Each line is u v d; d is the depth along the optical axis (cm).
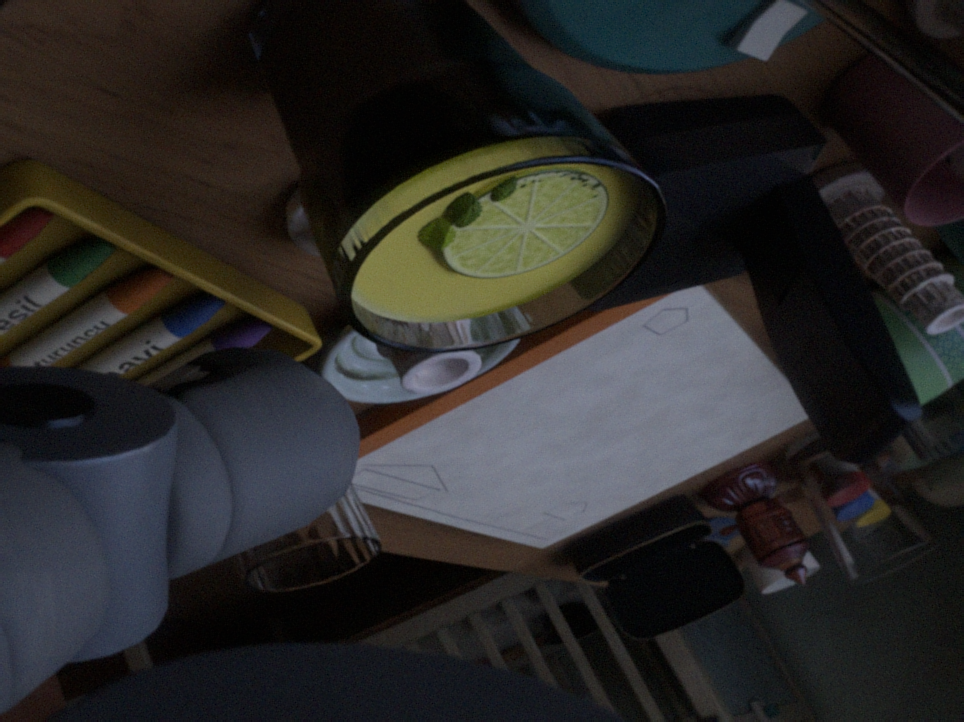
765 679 221.1
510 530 79.9
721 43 36.8
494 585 209.8
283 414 8.1
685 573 95.4
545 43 37.1
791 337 42.7
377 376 52.6
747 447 82.0
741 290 60.5
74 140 33.5
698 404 69.9
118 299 39.7
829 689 232.6
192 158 36.4
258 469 7.7
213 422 7.6
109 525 6.5
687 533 96.3
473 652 229.5
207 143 36.0
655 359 61.2
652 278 46.9
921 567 232.0
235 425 7.7
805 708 229.2
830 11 29.1
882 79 42.8
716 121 42.1
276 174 38.8
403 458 61.6
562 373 58.6
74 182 34.7
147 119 34.0
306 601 306.1
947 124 40.5
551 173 25.8
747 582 251.0
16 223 34.1
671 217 42.7
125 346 43.0
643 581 96.5
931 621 226.6
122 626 7.0
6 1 27.7
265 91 34.8
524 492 73.5
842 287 40.6
